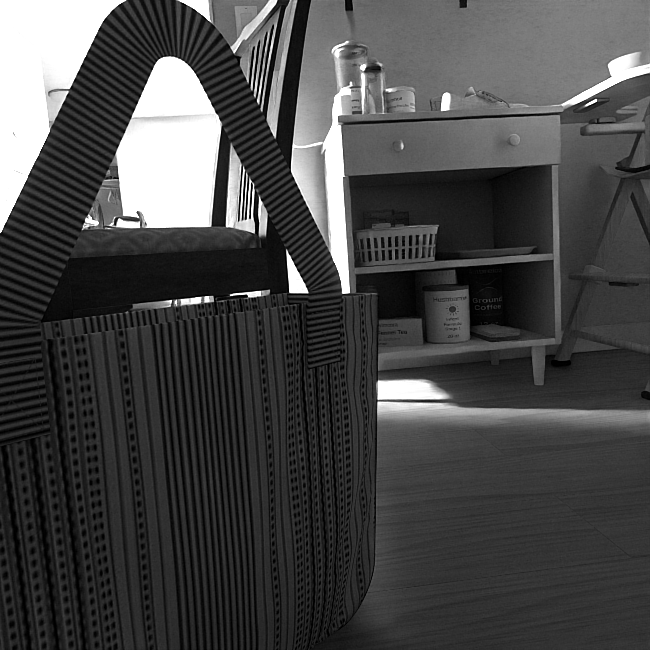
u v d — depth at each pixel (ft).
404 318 5.040
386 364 6.126
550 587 2.076
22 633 1.150
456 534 2.509
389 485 3.088
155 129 23.940
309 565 1.712
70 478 1.197
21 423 1.113
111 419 1.235
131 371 1.266
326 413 1.719
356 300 1.764
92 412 1.204
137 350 1.275
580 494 2.817
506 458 3.360
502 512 2.685
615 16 6.019
